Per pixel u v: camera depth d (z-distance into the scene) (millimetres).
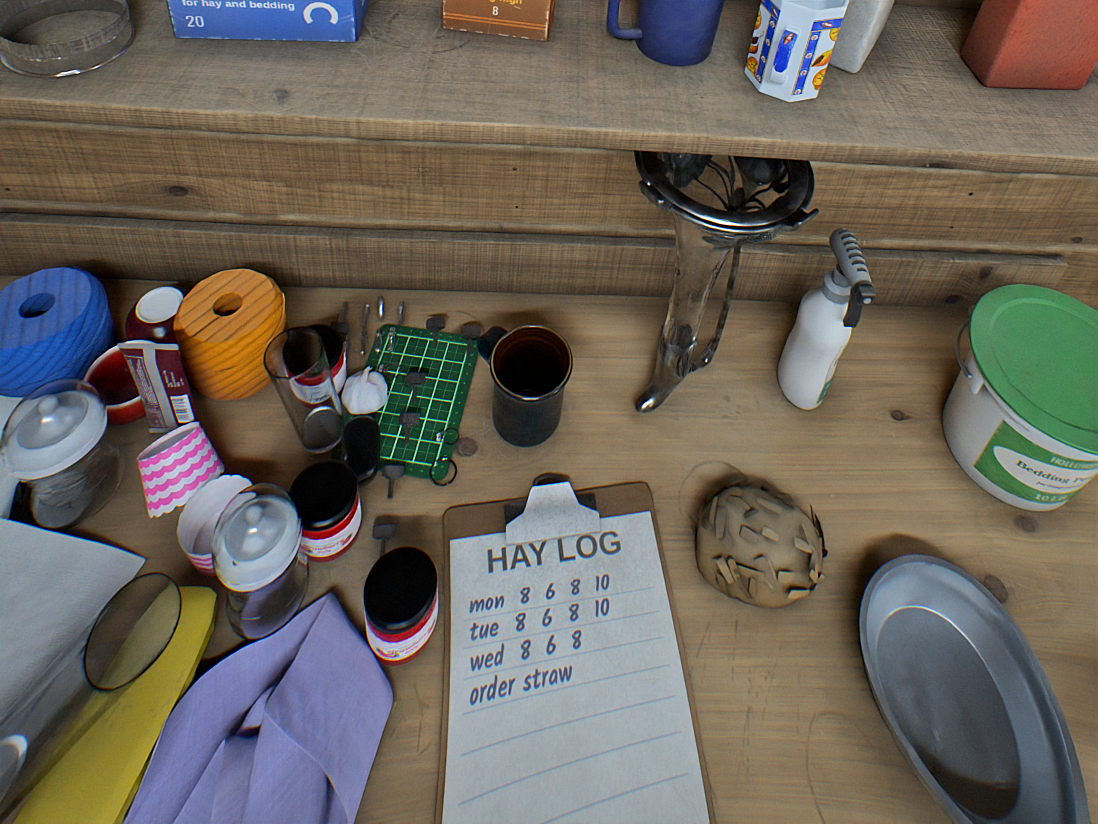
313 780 663
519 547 829
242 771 675
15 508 825
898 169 1037
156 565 789
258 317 902
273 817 654
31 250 1005
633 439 947
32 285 901
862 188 1050
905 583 829
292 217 1029
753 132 674
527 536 836
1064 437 823
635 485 899
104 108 614
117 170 966
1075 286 1187
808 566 817
